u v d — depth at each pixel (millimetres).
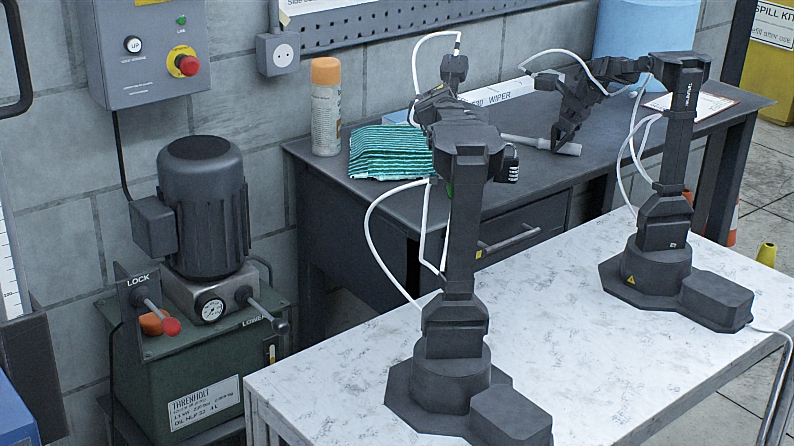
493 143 1244
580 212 2934
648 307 1701
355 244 1982
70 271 1859
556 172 1973
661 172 1682
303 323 2289
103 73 1634
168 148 1742
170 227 1731
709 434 2594
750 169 4174
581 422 1425
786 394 1869
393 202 1827
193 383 1846
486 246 1873
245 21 1880
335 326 2424
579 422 1425
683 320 1680
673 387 1508
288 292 2266
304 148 2041
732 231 3174
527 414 1355
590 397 1479
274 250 2182
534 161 2019
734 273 1831
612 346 1602
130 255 1934
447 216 1782
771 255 2901
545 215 2005
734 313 1633
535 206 1969
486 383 1419
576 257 1866
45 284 1835
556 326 1650
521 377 1518
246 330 1878
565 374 1529
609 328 1650
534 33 2451
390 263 1894
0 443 1144
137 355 1718
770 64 4558
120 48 1630
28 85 1239
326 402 1447
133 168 1855
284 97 2019
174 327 1555
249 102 1967
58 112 1708
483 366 1407
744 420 2651
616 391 1494
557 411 1446
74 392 1985
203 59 1743
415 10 2132
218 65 1882
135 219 1743
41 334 1365
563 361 1560
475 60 2351
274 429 1464
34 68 1647
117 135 1766
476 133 1274
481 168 1238
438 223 1756
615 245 1915
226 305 1857
